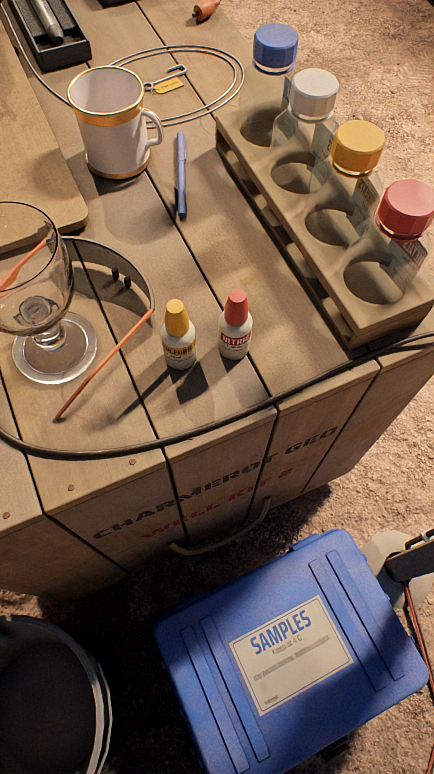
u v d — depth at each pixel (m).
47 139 0.639
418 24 1.814
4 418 0.495
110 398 0.505
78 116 0.570
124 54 0.745
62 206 0.590
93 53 0.746
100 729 0.667
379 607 0.794
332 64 1.708
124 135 0.583
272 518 1.049
